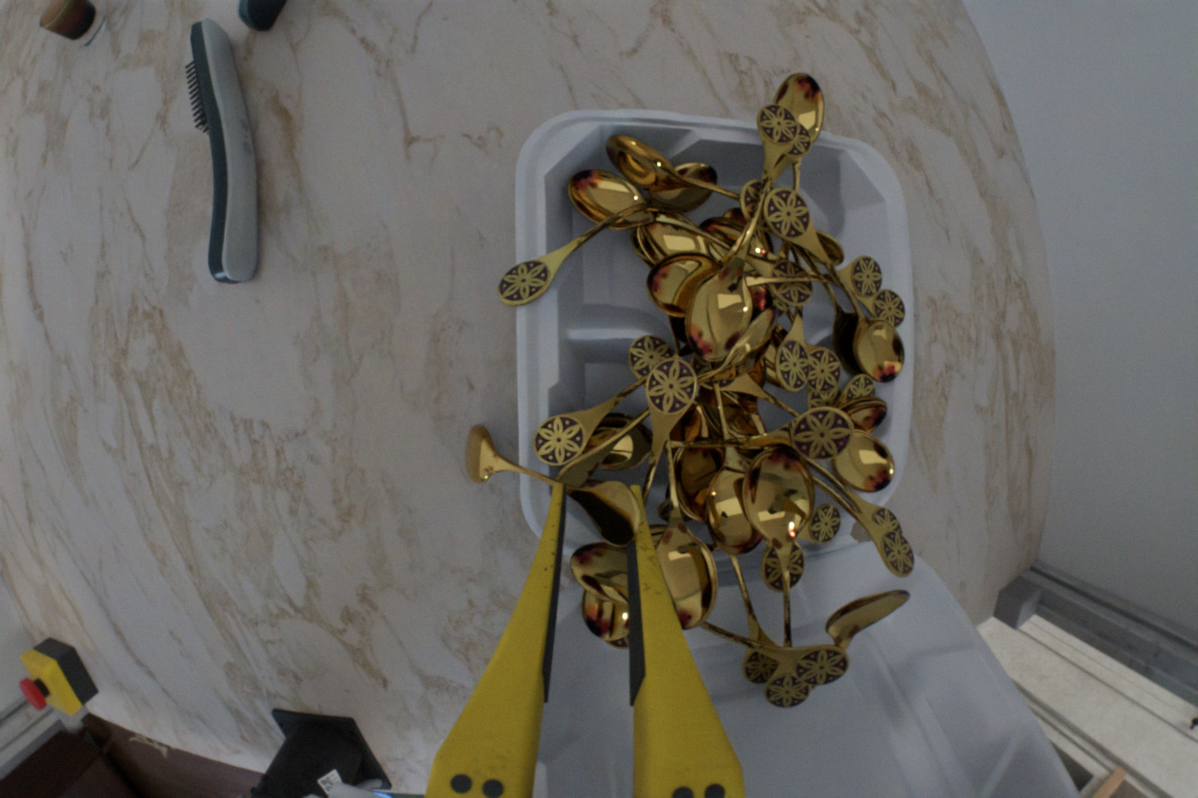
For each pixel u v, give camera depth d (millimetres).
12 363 243
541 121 242
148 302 242
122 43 240
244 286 242
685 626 148
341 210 242
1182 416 100
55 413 243
